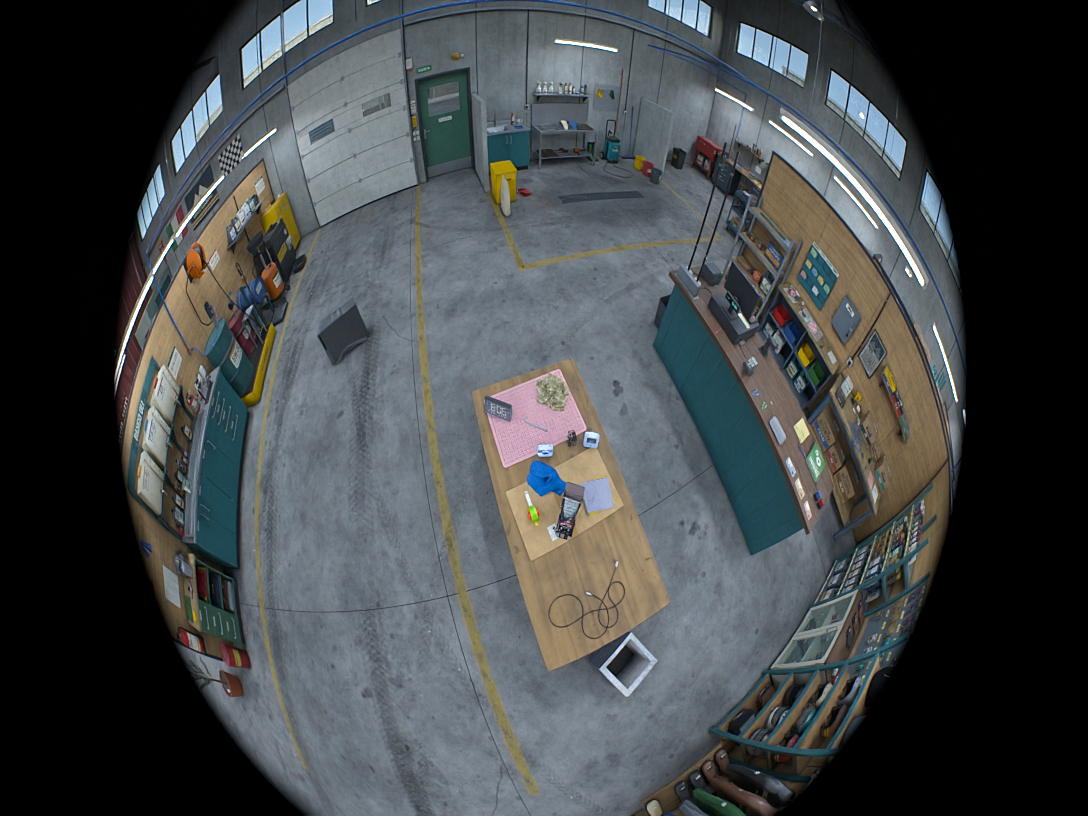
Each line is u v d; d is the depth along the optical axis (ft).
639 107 19.471
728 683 4.669
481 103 13.095
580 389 6.855
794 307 8.765
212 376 5.848
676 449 8.876
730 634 5.570
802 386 9.337
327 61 8.685
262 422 8.316
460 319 11.407
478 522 7.610
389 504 7.601
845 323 6.634
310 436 8.376
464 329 11.144
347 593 5.956
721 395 7.810
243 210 8.453
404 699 4.627
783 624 5.206
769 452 6.044
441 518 7.576
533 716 4.827
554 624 4.308
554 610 4.446
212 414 5.382
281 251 12.149
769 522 6.041
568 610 4.447
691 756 3.464
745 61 13.389
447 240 14.321
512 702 5.034
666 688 5.034
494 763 3.887
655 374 10.386
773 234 9.045
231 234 7.522
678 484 8.261
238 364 7.665
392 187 17.570
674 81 17.867
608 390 9.971
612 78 17.160
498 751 4.147
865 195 2.066
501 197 15.258
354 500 7.492
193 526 2.785
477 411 6.466
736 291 6.814
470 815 2.544
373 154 15.188
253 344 9.515
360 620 5.625
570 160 20.941
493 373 10.159
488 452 5.992
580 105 18.351
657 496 8.088
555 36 13.852
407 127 15.091
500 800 3.078
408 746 3.745
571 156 19.700
